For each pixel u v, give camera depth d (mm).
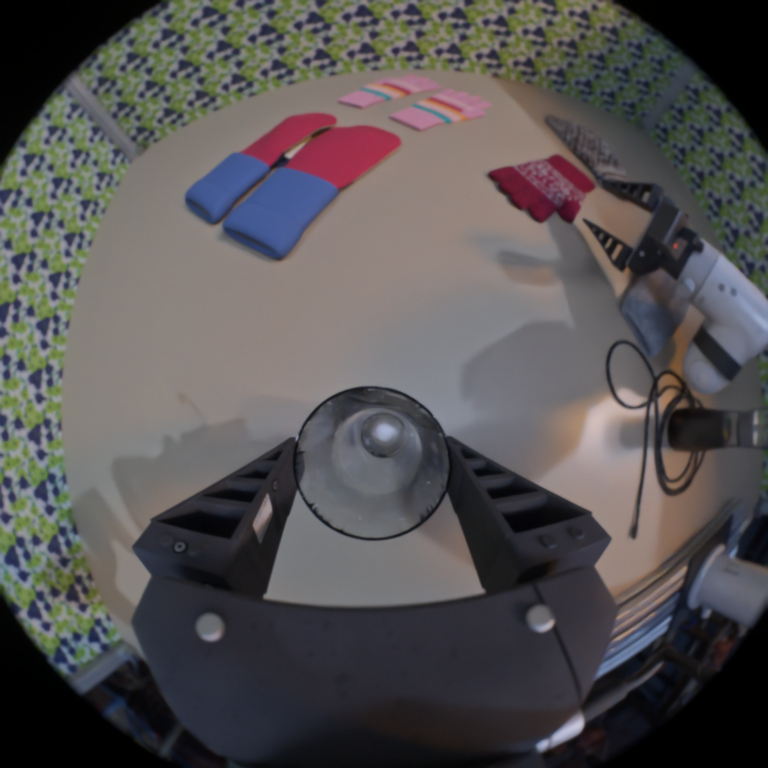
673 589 162
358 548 232
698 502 216
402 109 322
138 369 263
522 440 244
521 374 253
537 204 273
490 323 261
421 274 269
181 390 258
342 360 258
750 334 94
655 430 236
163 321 271
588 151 290
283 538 234
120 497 238
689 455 229
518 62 299
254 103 349
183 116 330
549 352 255
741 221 187
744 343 104
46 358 227
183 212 299
